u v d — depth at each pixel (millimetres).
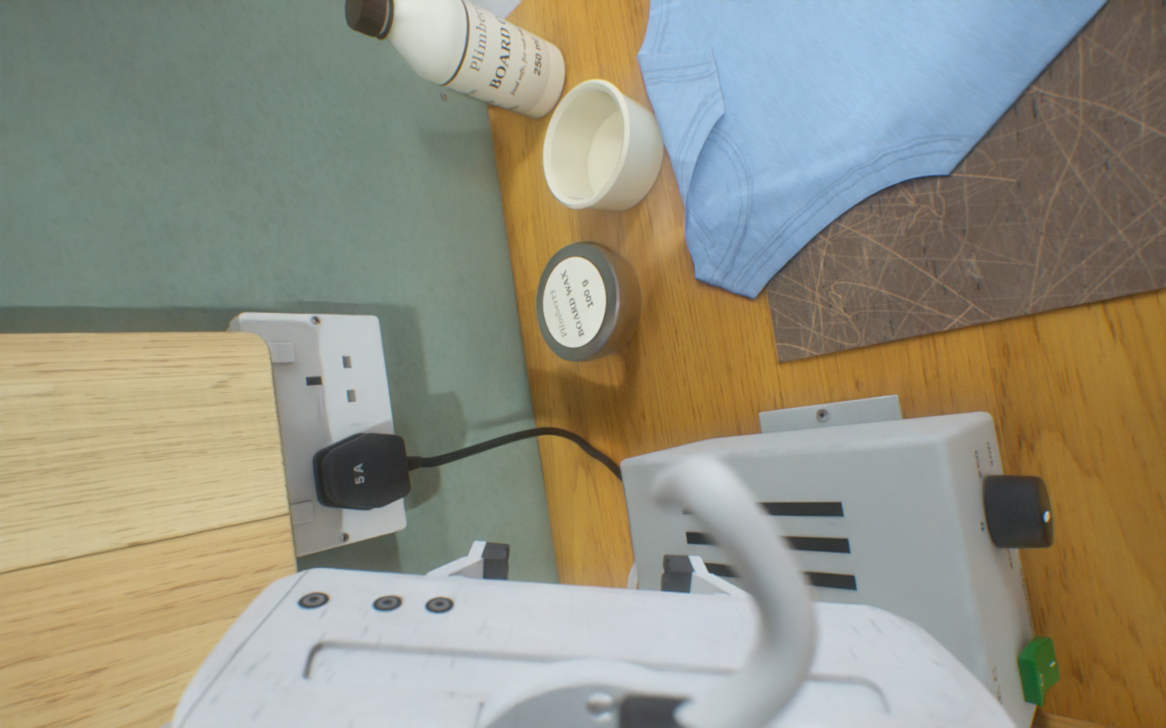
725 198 363
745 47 343
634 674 119
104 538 250
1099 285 240
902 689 139
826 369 327
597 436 464
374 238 434
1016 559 256
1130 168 231
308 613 155
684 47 375
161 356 273
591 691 116
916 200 286
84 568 245
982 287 269
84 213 314
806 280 329
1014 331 263
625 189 388
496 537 471
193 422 278
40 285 297
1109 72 233
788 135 328
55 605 237
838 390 323
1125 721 246
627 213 424
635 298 413
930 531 207
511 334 514
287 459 330
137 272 327
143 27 347
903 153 287
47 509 240
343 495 325
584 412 472
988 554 221
